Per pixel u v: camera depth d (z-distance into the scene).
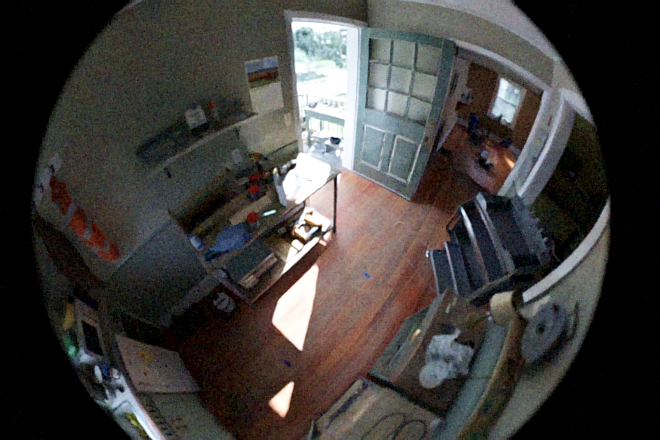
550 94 0.512
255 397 1.082
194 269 1.480
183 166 1.022
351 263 1.920
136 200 0.839
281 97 1.304
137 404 0.318
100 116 0.422
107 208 0.675
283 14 0.835
